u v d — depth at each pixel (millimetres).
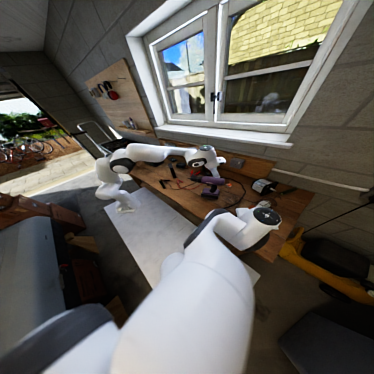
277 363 742
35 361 95
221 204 763
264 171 802
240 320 113
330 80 417
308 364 581
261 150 756
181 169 1150
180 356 81
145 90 1040
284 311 896
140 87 1041
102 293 1084
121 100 1358
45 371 93
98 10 776
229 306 117
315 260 793
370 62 354
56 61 1766
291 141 620
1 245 885
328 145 541
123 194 870
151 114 1220
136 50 864
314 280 1000
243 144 805
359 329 792
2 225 1161
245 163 854
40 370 92
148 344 86
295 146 624
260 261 1152
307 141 578
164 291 126
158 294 125
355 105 422
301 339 713
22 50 1677
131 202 969
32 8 1037
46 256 857
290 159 686
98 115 2335
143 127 1485
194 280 135
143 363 79
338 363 525
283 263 1115
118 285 1166
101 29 866
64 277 819
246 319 119
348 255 718
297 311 887
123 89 1185
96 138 2846
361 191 584
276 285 1009
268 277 1055
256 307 931
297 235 795
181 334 90
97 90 1535
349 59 369
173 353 81
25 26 1233
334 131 498
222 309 112
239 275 159
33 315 573
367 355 498
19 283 675
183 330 92
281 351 771
